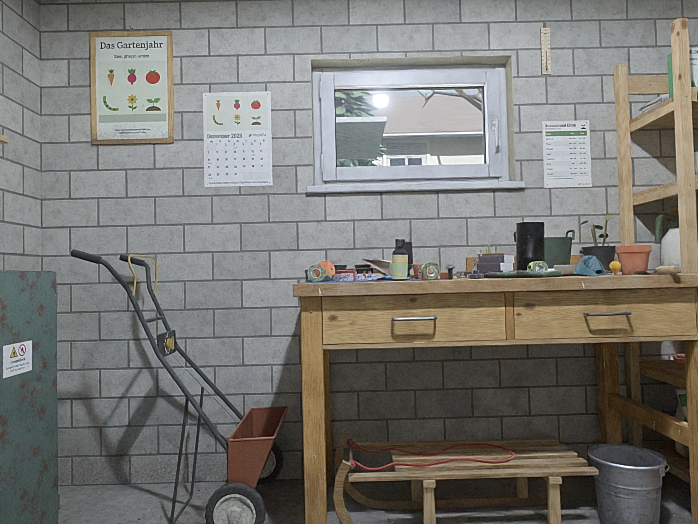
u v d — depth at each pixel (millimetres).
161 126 2252
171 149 2258
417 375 2236
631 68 2281
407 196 2258
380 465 2224
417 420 2230
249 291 2242
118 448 2219
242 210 2252
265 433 2150
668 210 2264
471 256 2253
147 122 2252
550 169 2264
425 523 1616
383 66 2361
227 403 2086
